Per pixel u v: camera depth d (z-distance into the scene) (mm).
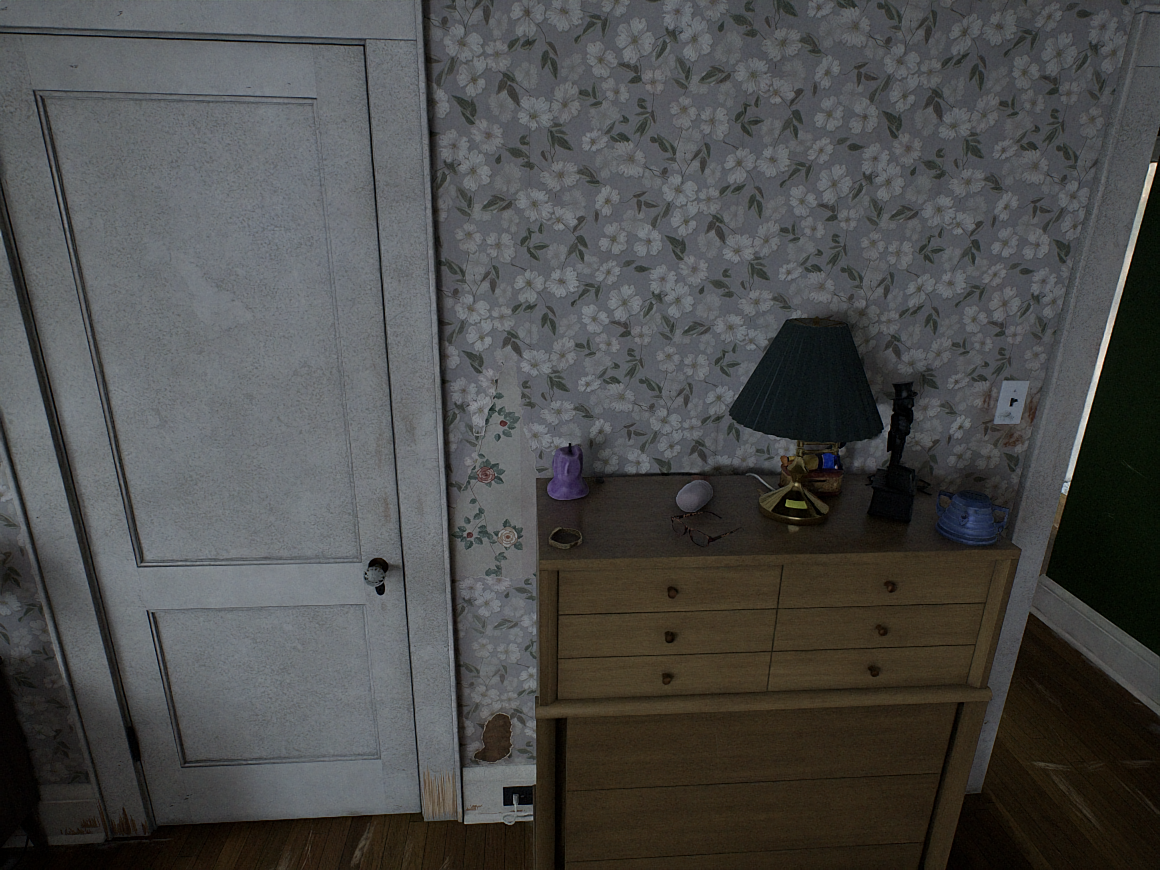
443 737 1921
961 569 1378
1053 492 1811
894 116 1493
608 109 1445
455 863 1889
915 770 1527
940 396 1718
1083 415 4478
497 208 1493
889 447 1500
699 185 1509
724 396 1674
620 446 1696
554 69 1413
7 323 1476
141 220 1458
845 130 1495
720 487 1629
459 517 1726
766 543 1361
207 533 1701
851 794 1535
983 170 1545
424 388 1592
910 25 1437
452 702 1873
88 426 1581
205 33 1335
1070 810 2092
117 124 1396
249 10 1323
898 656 1437
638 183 1498
